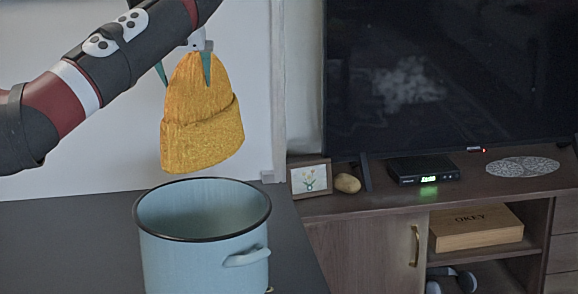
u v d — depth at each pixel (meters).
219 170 2.357
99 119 2.244
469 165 2.902
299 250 2.054
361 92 2.703
